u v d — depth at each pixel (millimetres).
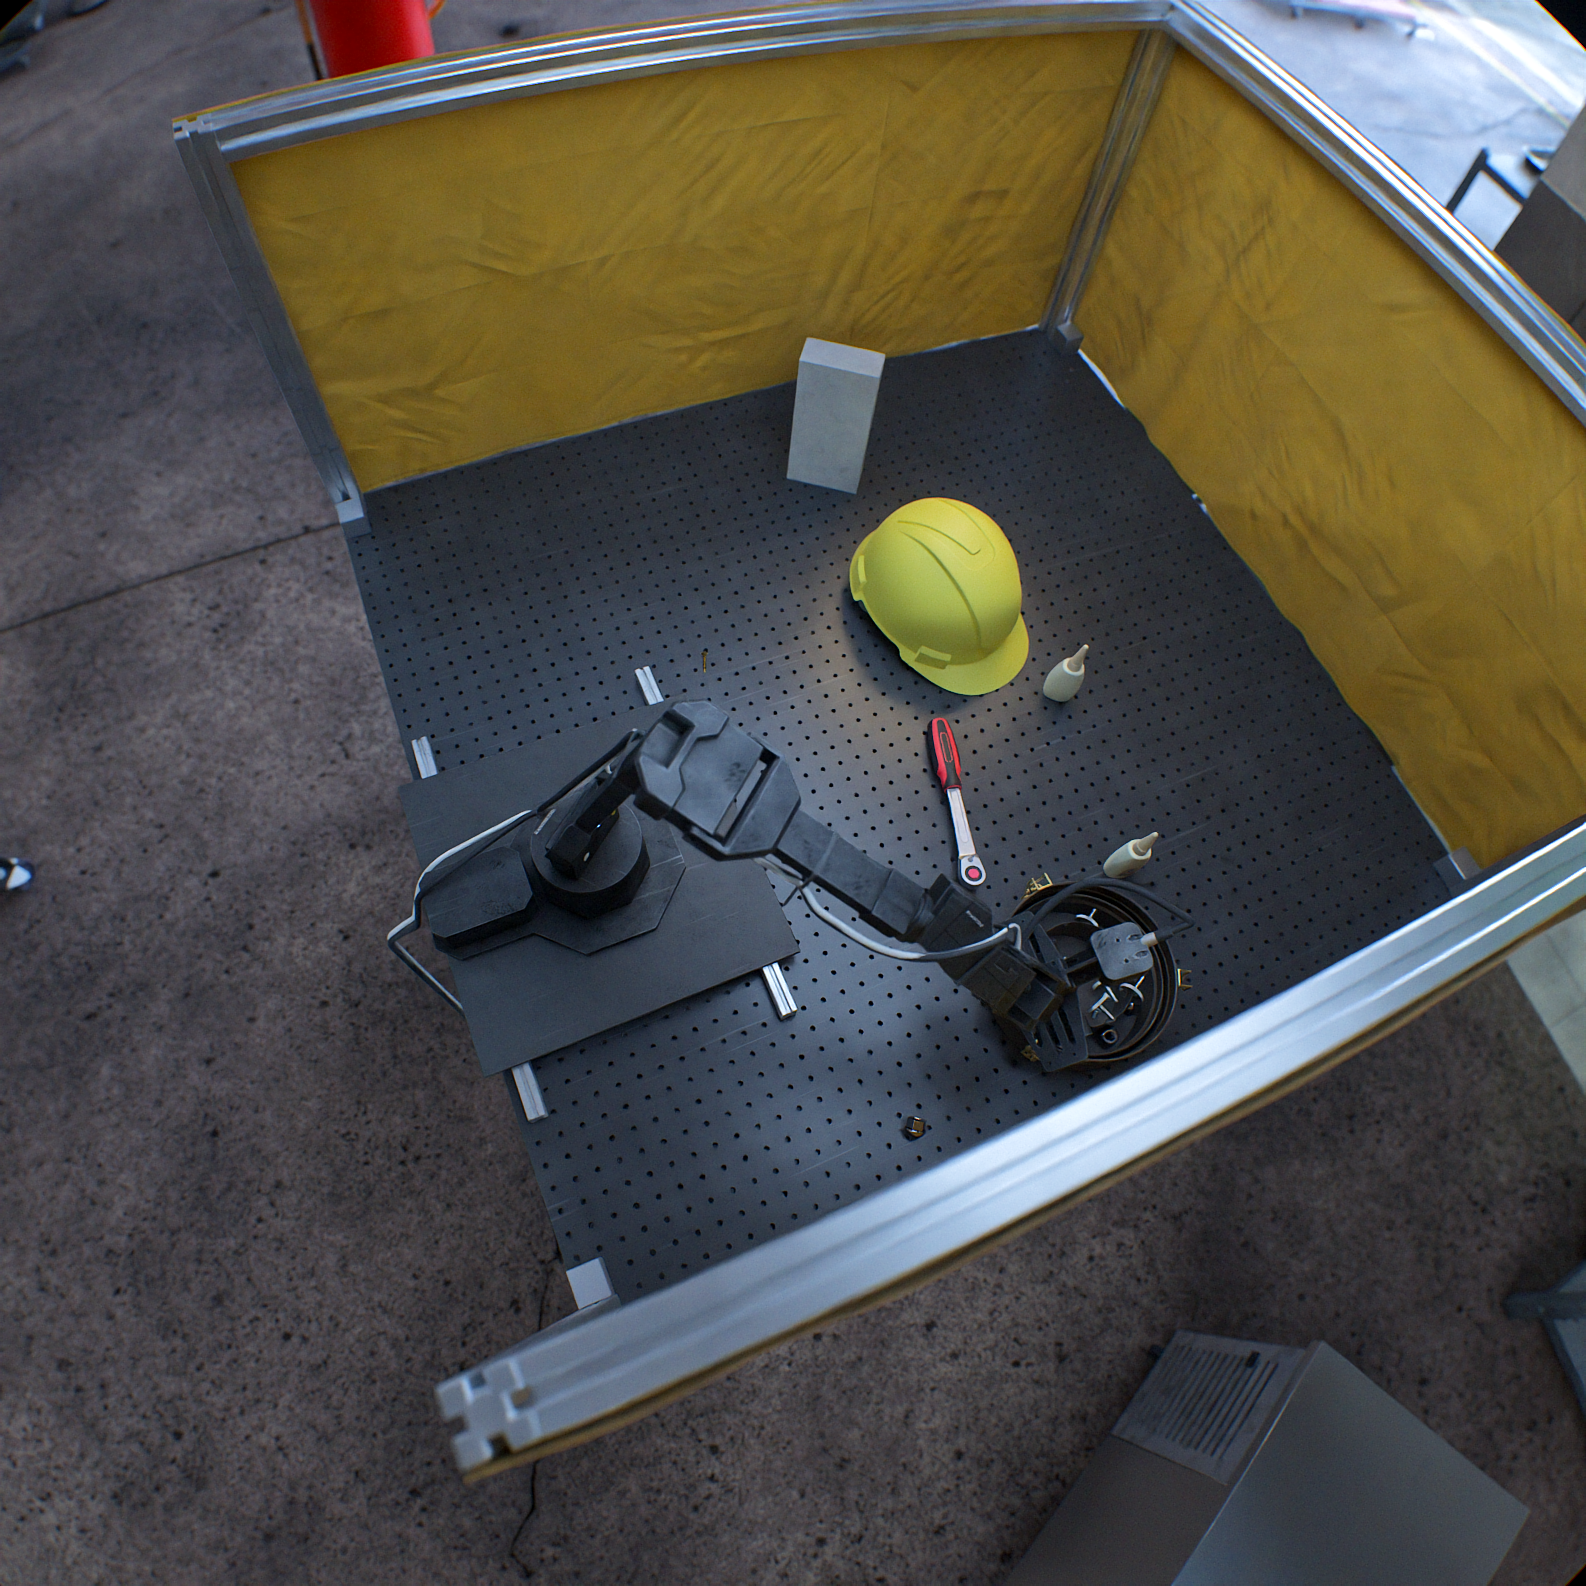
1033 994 829
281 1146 1708
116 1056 1746
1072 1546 1343
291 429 2450
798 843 759
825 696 1289
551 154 1054
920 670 1294
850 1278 459
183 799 1983
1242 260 1234
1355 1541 1093
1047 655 1347
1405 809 1277
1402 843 1253
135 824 1950
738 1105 1047
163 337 2582
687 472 1433
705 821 726
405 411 1288
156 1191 1650
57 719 2040
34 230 2795
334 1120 1737
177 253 2751
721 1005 1093
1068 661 1243
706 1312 455
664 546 1369
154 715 2063
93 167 2959
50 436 2398
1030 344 1622
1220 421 1389
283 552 2276
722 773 741
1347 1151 1848
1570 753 1043
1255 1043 533
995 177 1329
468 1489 1496
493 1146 1742
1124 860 1146
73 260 2726
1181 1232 1763
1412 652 1209
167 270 2714
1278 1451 1141
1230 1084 513
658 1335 449
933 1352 1648
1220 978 1152
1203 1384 1396
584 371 1354
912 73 1132
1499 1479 1580
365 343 1171
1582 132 1214
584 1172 1005
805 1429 1580
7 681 2071
